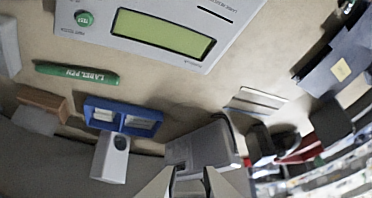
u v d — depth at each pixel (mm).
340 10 105
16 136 254
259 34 151
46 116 212
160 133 323
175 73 196
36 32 117
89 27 104
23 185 194
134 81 202
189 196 351
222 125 271
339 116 229
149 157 428
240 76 204
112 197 303
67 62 164
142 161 410
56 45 140
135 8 97
